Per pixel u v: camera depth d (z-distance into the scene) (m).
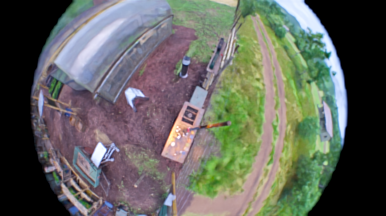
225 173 2.965
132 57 3.001
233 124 3.486
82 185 1.529
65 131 2.010
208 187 2.776
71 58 1.313
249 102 4.041
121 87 3.137
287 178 3.222
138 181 1.916
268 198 2.833
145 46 3.134
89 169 1.704
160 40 4.005
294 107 5.003
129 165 2.547
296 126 4.471
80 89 2.563
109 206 1.710
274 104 4.452
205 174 2.912
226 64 2.158
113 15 1.759
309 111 5.755
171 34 4.187
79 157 1.686
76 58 1.546
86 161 1.753
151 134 2.963
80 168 1.538
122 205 1.884
